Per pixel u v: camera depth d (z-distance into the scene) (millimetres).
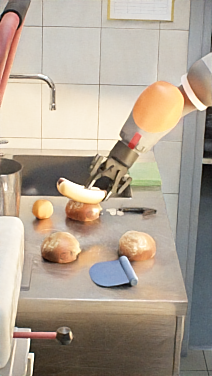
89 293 2066
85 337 2082
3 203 2359
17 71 3011
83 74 3018
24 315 2058
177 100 2359
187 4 2936
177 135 3104
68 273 2163
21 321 2064
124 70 3016
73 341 2085
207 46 2985
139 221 2492
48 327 2070
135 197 2670
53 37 2970
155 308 2047
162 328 2076
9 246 1521
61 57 2996
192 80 2384
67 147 3113
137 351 2098
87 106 3060
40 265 2201
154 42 2982
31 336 1532
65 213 2532
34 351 2094
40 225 2443
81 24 2955
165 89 2359
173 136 3105
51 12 2939
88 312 2048
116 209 2573
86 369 2115
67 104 3056
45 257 2228
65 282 2116
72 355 2100
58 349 2093
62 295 2052
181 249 3252
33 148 3113
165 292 2082
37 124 3081
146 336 2084
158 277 2157
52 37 2970
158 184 2766
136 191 2719
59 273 2162
